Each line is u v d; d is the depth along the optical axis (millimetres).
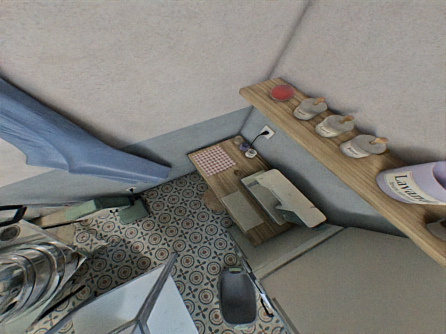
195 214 1468
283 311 390
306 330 326
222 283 1204
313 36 373
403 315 283
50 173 562
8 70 241
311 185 717
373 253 446
